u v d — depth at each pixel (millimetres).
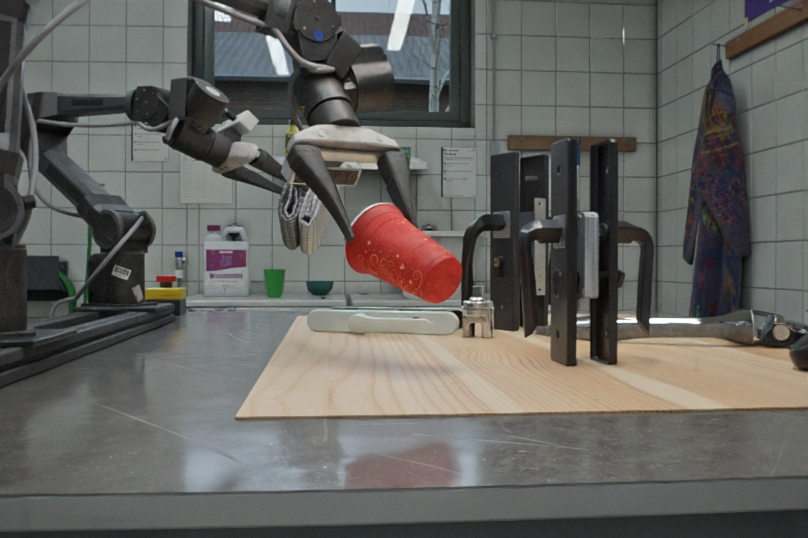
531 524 405
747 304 2678
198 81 1209
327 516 385
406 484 394
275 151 3305
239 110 3408
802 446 472
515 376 748
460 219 3374
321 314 1209
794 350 779
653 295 3449
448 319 1158
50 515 373
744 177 2683
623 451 462
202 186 3276
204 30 3393
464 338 1112
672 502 401
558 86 3405
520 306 1293
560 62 3405
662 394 647
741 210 2641
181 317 1529
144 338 1119
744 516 415
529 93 3395
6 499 372
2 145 759
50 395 646
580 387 683
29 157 1323
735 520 415
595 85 3419
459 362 851
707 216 2690
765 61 2558
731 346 1007
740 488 404
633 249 3440
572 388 678
